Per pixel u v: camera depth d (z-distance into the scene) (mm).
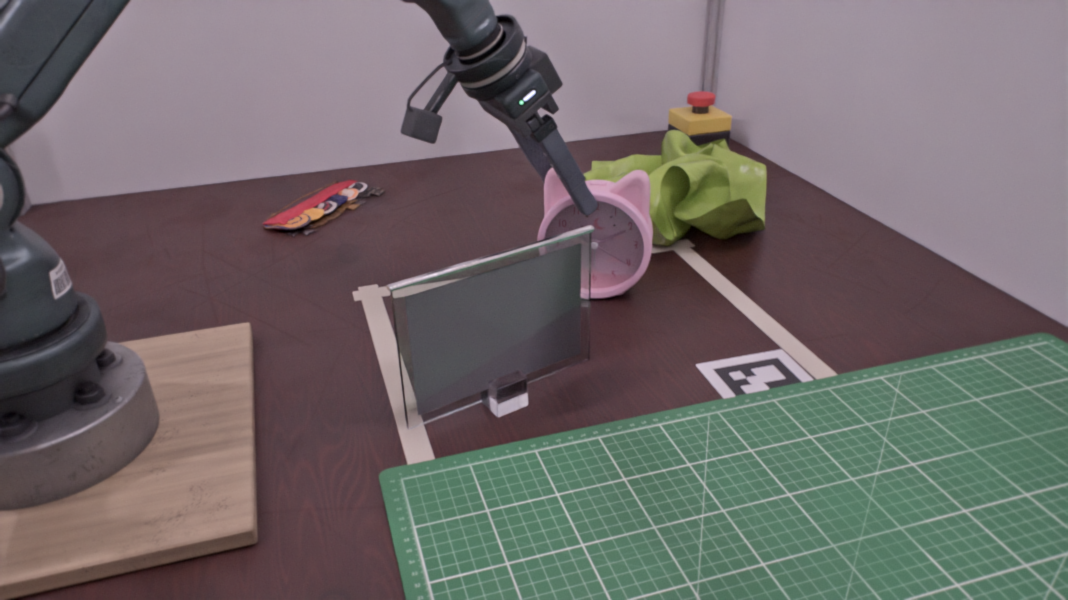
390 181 1127
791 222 969
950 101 832
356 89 1133
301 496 573
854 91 969
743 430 621
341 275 876
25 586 496
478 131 1212
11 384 523
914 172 897
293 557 523
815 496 556
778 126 1130
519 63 655
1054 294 753
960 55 811
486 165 1175
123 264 914
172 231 992
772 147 1152
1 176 495
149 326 789
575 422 639
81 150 1068
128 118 1066
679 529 532
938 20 830
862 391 661
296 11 1065
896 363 696
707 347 731
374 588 499
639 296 818
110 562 506
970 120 812
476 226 983
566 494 564
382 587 500
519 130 675
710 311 788
